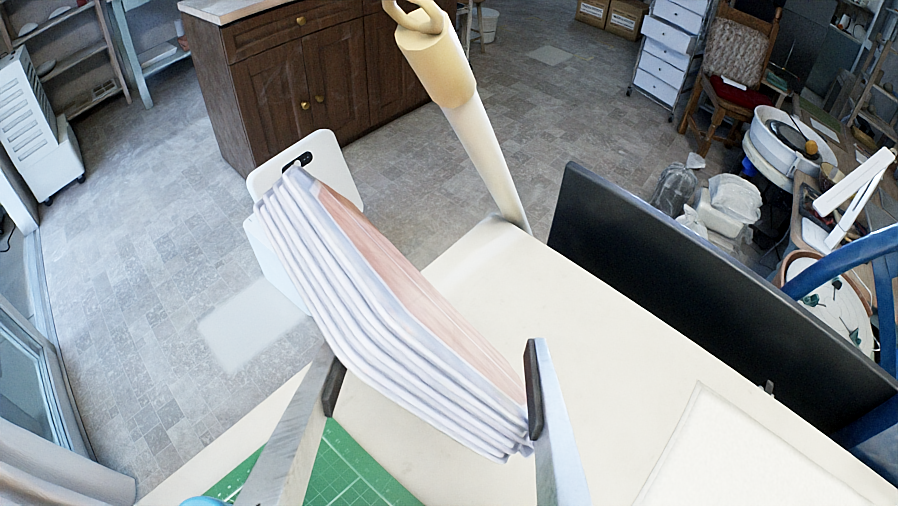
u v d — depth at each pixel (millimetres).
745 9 2854
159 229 1582
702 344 385
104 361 1126
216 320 1303
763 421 267
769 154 1445
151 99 2448
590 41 3306
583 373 309
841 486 206
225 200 1720
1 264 1348
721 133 2382
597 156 2049
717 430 265
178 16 2640
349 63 1677
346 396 290
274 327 1306
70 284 1330
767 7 2558
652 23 2069
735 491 227
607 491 242
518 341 328
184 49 2387
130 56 2040
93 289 1329
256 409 275
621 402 290
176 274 1424
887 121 1862
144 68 2262
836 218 1062
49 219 1591
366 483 243
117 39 2248
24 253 1416
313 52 1494
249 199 1729
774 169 1443
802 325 272
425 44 156
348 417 279
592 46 3216
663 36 2051
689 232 329
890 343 253
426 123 2173
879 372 219
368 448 264
